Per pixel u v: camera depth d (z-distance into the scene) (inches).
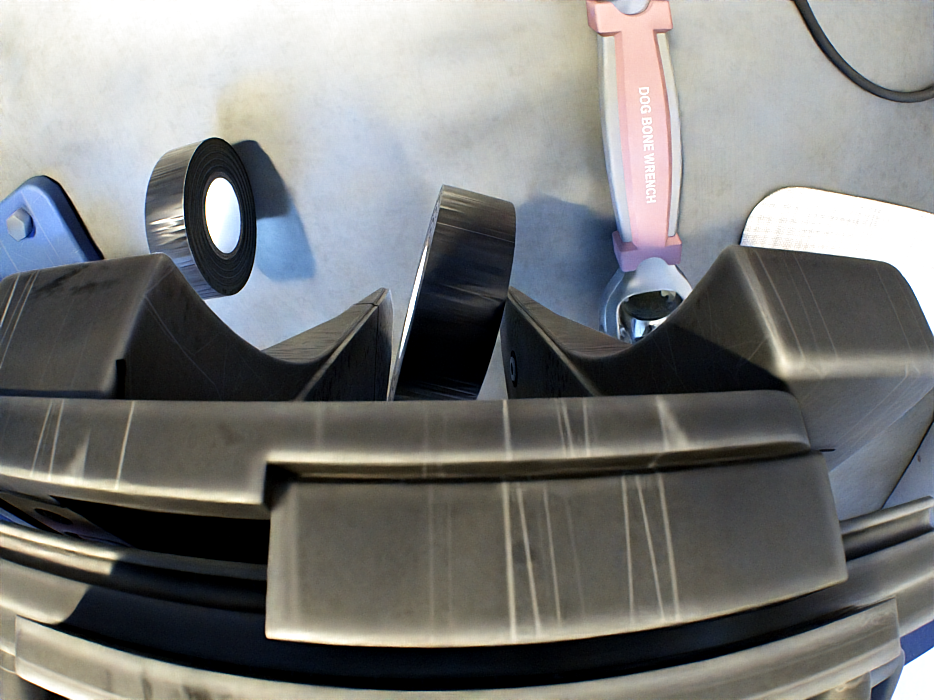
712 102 8.20
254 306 11.20
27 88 6.96
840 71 7.37
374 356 4.62
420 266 6.54
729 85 7.93
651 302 10.67
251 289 10.89
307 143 8.76
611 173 8.23
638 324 10.04
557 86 8.17
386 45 7.62
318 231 10.02
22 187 8.02
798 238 9.95
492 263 4.95
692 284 10.98
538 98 8.33
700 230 10.06
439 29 7.47
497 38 7.60
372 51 7.68
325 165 9.08
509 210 5.42
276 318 11.45
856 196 9.22
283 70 7.78
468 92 8.25
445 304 4.84
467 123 8.65
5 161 7.95
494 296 4.90
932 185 8.71
